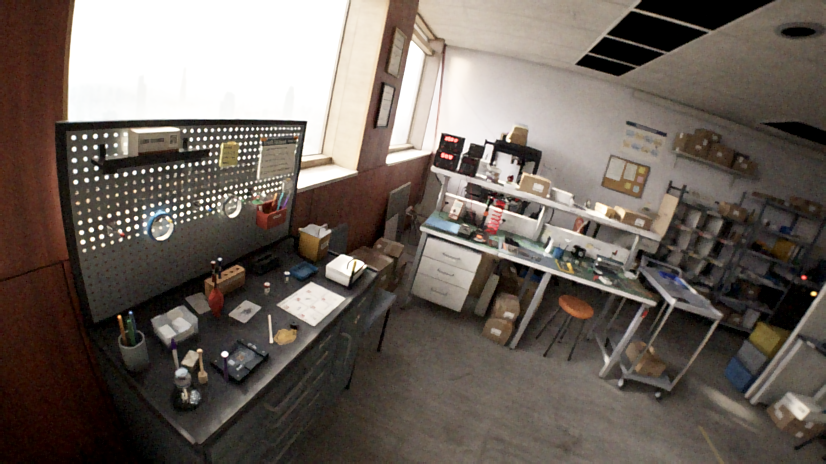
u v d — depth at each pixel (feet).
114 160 1.835
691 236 9.350
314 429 4.289
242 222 3.713
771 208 7.487
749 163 7.299
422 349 6.633
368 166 7.453
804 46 2.805
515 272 8.981
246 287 3.347
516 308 6.992
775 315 6.959
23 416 1.671
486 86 12.441
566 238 7.444
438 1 7.857
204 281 3.256
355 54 6.328
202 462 1.688
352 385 5.351
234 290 3.241
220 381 2.080
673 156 9.338
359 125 6.600
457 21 9.198
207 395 1.925
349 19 6.220
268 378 2.229
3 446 1.499
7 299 1.558
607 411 4.897
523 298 8.339
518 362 6.442
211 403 1.870
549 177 11.943
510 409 5.062
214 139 2.949
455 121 13.341
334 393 4.279
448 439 4.373
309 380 3.030
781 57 3.386
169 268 2.834
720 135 7.785
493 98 12.413
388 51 6.514
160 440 1.893
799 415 3.510
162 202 2.584
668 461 3.563
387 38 6.264
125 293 2.399
